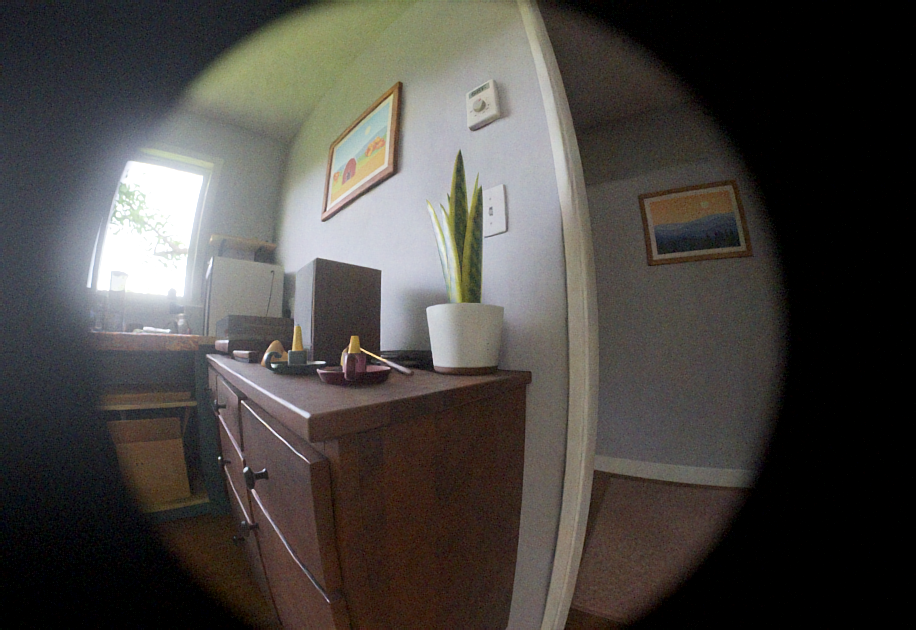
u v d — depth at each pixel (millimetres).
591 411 470
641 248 1457
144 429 800
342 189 1046
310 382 347
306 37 962
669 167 1305
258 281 1296
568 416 448
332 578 209
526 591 477
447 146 680
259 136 1635
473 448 366
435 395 292
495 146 579
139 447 803
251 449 370
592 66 1120
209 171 1452
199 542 778
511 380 431
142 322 1154
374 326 685
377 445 246
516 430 471
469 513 356
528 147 524
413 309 742
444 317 442
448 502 321
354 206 987
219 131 1410
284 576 306
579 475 431
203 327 1357
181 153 1234
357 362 330
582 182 527
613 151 1534
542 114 499
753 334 1029
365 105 1009
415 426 284
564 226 461
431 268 702
